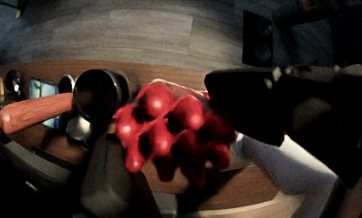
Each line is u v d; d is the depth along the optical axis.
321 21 0.824
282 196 0.445
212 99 0.072
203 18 0.830
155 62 0.875
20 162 0.209
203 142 0.058
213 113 0.053
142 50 0.855
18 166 0.212
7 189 0.108
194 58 0.883
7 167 0.166
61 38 0.781
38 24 0.711
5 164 0.168
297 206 0.351
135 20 0.810
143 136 0.056
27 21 0.670
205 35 0.855
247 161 0.343
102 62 0.287
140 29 0.826
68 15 0.745
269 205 0.406
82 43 0.811
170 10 0.809
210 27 0.845
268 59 0.848
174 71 0.301
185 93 0.060
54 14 0.720
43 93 0.275
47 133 0.310
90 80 0.155
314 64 0.926
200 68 0.897
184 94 0.057
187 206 0.379
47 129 0.308
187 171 0.054
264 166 0.215
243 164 0.344
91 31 0.799
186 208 0.380
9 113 0.065
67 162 0.328
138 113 0.051
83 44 0.813
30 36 0.722
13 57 0.727
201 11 0.819
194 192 0.367
